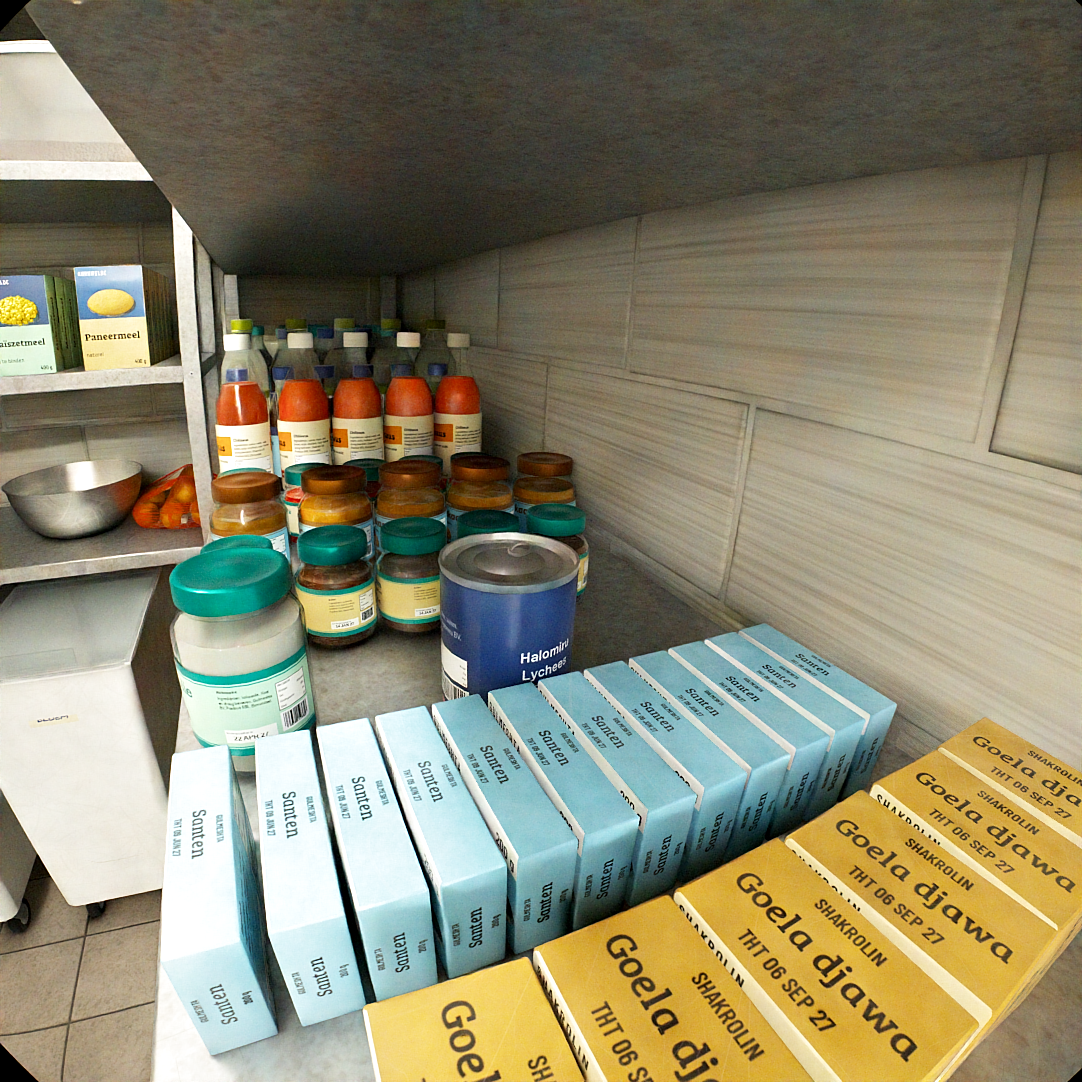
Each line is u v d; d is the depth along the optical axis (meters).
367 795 0.234
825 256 0.404
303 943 0.176
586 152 0.353
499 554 0.368
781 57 0.196
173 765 0.236
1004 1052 0.183
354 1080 0.176
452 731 0.277
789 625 0.482
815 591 0.454
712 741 0.283
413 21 0.186
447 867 0.203
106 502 1.113
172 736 1.193
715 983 0.145
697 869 0.269
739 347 0.498
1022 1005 0.199
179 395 1.450
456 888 0.198
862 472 0.403
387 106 0.275
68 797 0.935
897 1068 0.121
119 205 1.049
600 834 0.223
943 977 0.144
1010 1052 0.183
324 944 0.180
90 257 1.240
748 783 0.262
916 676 0.377
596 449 0.736
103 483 1.293
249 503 0.552
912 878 0.177
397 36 0.197
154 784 1.010
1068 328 0.268
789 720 0.295
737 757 0.268
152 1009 0.931
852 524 0.416
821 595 0.448
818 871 0.185
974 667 0.338
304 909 0.180
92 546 1.101
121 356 0.978
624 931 0.162
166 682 1.217
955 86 0.195
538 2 0.172
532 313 0.854
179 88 0.232
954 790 0.216
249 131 0.303
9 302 0.862
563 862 0.219
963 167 0.302
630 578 0.617
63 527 1.073
